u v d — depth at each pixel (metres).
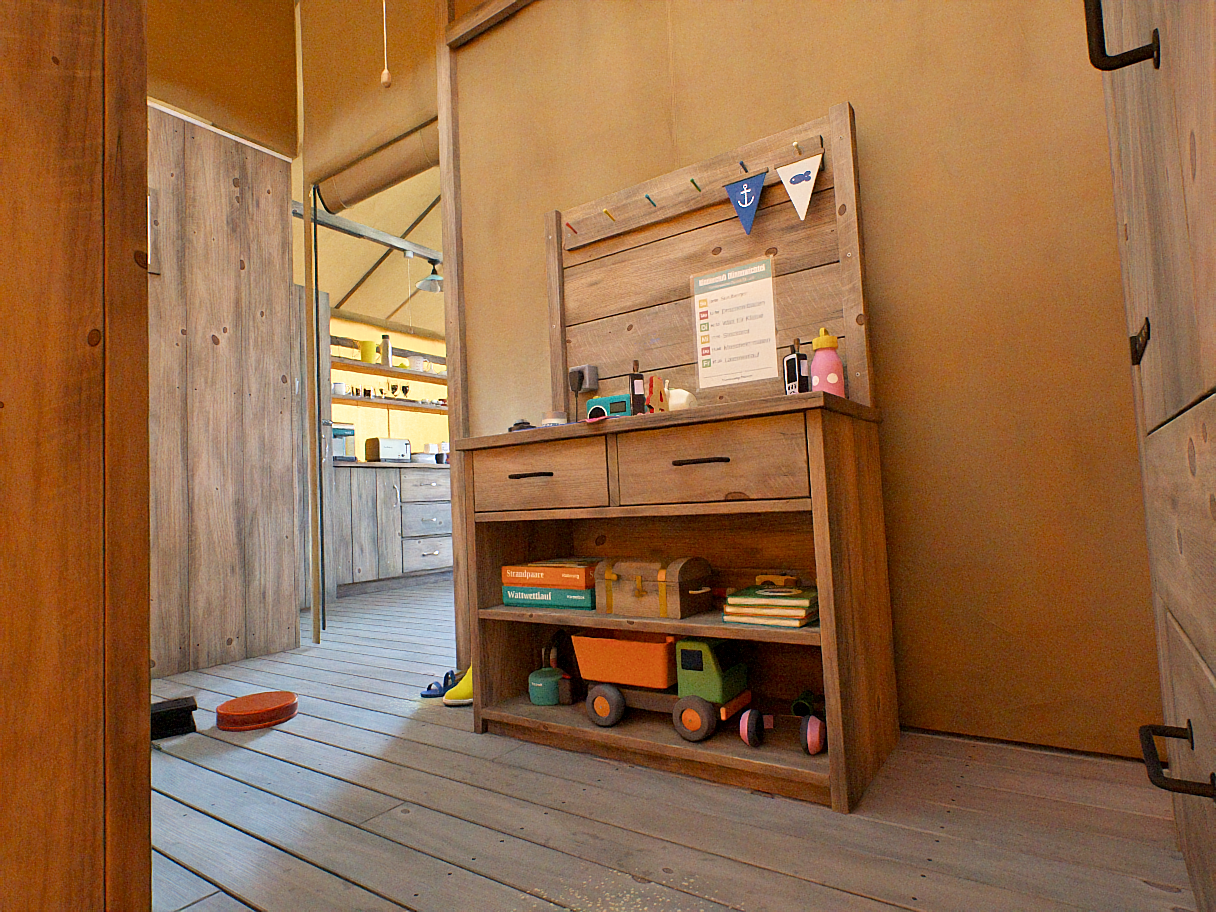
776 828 1.101
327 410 4.164
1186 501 0.602
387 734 1.666
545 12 2.173
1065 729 1.342
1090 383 1.335
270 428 2.786
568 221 1.997
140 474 0.525
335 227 3.684
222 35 2.742
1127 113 0.808
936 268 1.489
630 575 1.447
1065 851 0.991
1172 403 0.657
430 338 5.863
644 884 0.958
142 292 0.536
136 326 0.531
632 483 1.395
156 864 1.081
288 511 2.823
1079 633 1.336
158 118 2.524
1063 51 1.376
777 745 1.302
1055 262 1.374
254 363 2.752
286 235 2.908
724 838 1.076
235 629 2.613
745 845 1.052
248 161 2.794
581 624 1.464
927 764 1.325
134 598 0.516
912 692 1.505
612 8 2.014
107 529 0.505
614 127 1.998
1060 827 1.063
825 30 1.649
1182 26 0.455
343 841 1.127
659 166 1.915
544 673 1.654
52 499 0.479
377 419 5.358
